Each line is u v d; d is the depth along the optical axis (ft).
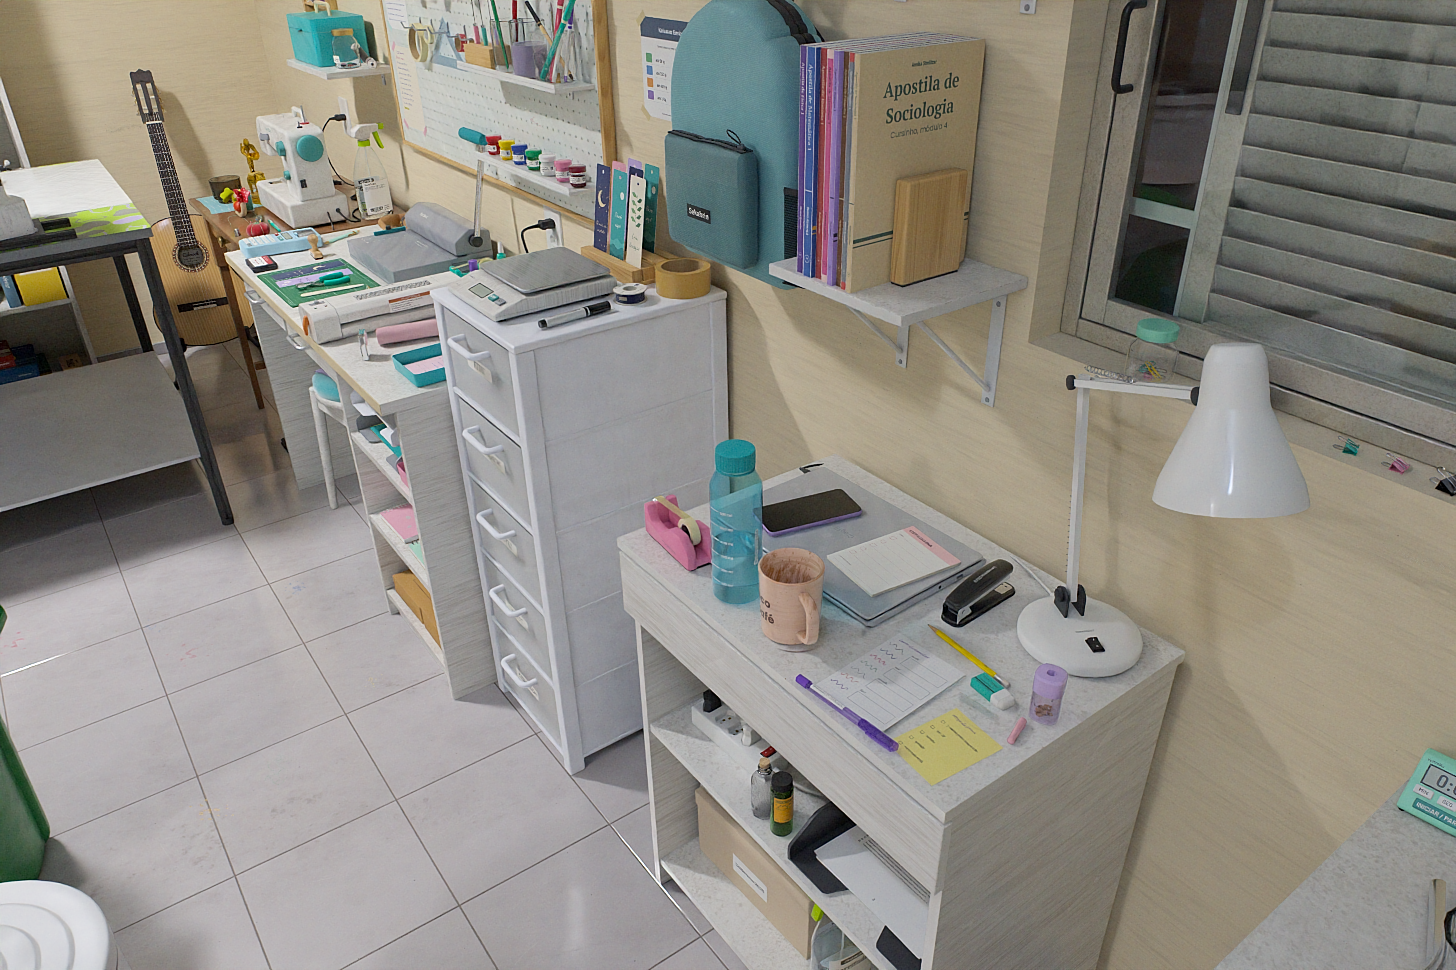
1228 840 4.351
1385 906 3.055
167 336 8.797
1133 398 4.054
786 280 4.427
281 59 12.354
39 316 12.488
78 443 9.680
